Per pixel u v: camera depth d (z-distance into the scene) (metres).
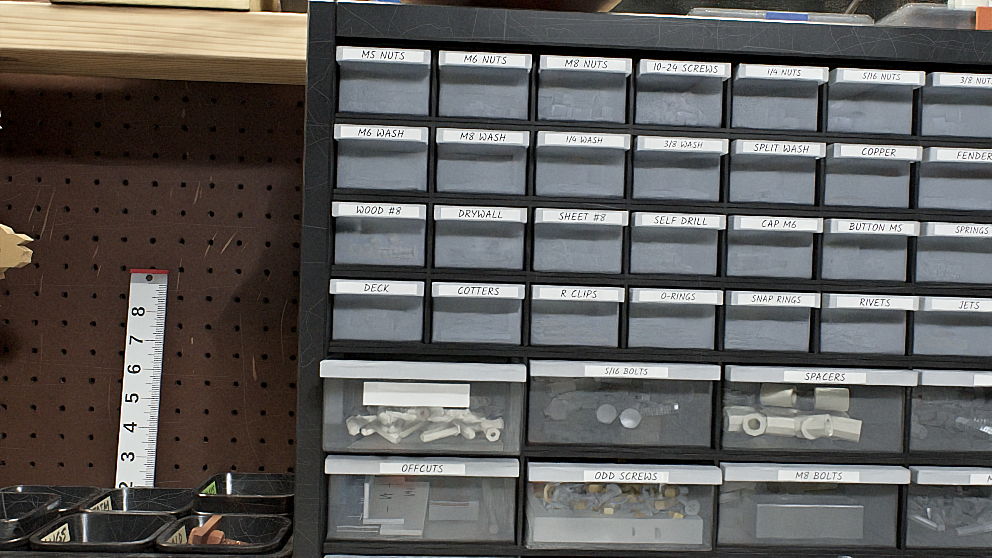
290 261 0.799
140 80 0.791
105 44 0.679
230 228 0.796
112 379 0.794
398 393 0.504
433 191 0.533
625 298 0.539
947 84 0.537
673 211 0.540
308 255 0.516
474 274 0.535
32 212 0.789
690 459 0.543
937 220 0.549
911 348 0.549
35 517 0.547
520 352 0.536
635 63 0.561
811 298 0.535
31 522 0.545
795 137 0.543
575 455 0.539
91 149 0.790
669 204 0.540
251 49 0.683
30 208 0.788
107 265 0.792
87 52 0.679
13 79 0.786
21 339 0.790
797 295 0.534
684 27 0.526
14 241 0.672
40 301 0.790
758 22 0.528
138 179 0.792
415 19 0.517
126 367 0.781
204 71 0.729
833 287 0.546
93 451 0.794
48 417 0.792
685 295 0.531
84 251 0.791
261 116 0.796
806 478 0.536
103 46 0.678
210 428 0.798
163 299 0.789
